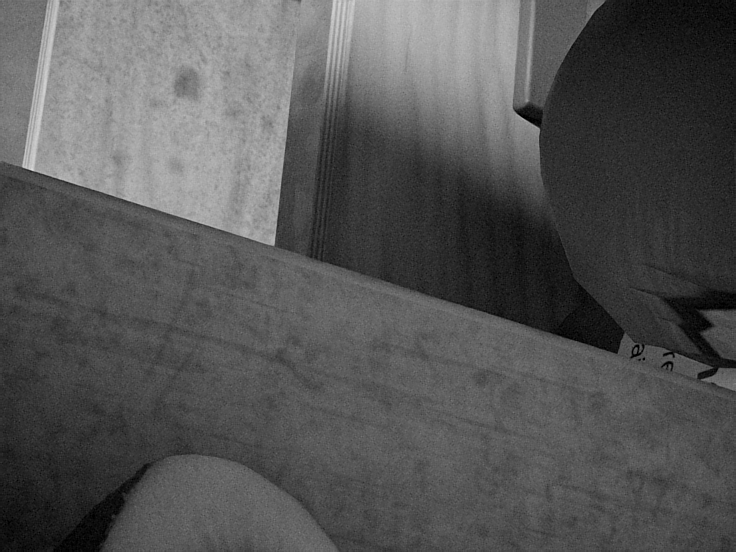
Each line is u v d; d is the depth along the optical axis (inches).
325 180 37.24
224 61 52.70
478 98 39.29
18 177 10.97
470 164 38.79
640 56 2.68
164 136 51.17
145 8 51.79
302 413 11.57
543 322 38.81
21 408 10.65
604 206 2.71
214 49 52.62
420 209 37.88
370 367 11.90
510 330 12.53
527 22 39.96
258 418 11.41
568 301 39.27
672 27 2.66
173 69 51.80
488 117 39.31
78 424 10.80
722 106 2.55
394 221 37.49
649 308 2.81
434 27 39.12
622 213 2.69
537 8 40.02
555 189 2.81
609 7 2.82
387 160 37.74
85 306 10.99
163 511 9.38
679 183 2.59
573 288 39.42
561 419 12.57
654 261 2.69
